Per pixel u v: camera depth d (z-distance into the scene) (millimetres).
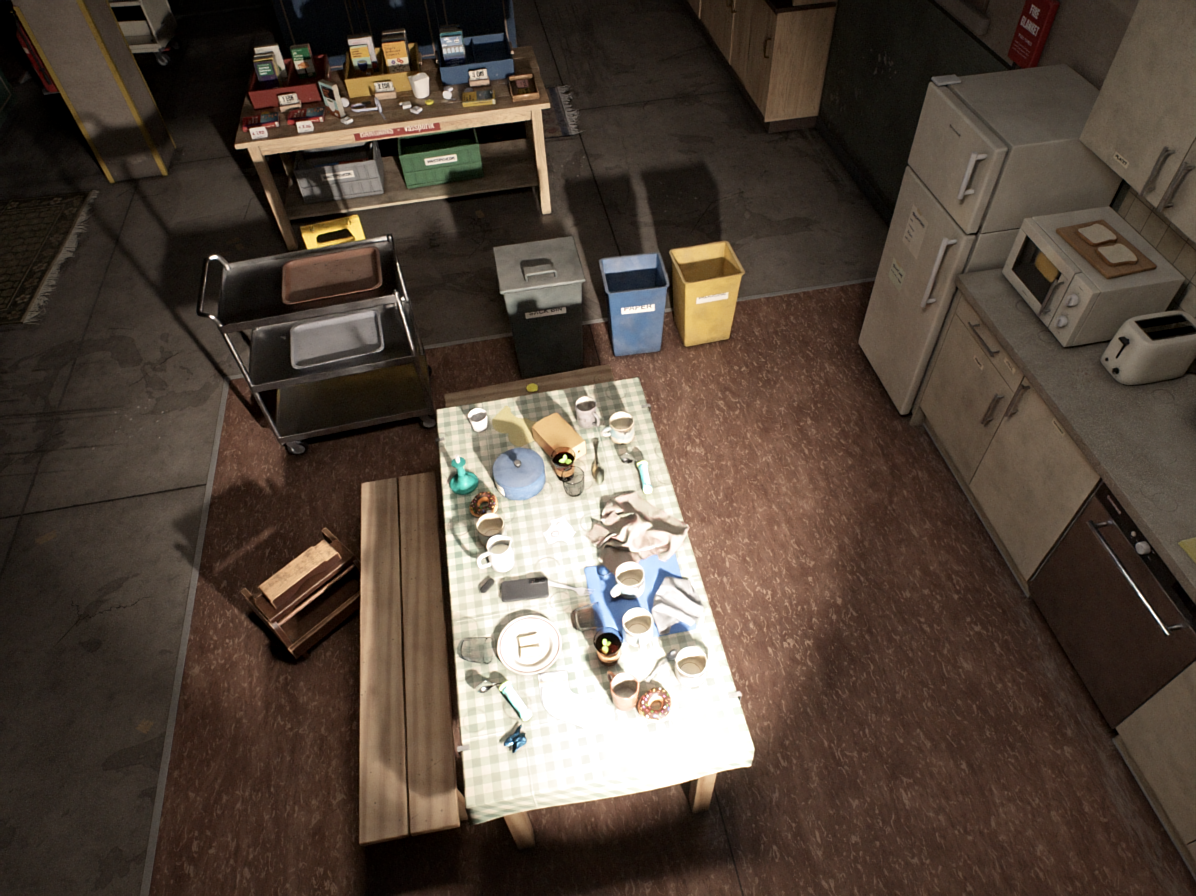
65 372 4436
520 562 2633
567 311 3936
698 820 2802
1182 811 2537
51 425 4174
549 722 2284
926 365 3673
